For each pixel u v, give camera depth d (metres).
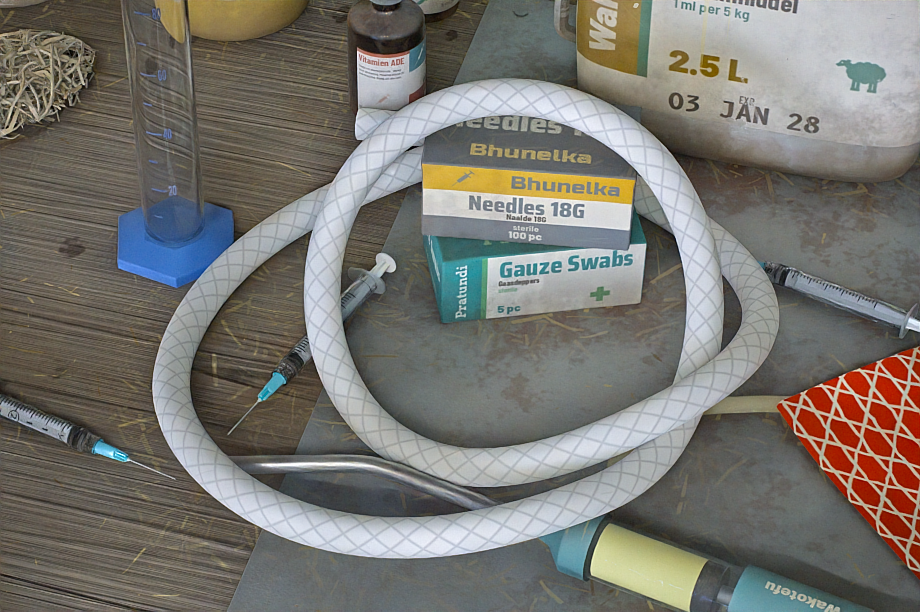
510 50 1.248
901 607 0.966
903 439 1.032
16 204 1.149
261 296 1.103
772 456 1.029
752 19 1.110
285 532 0.951
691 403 0.977
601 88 1.167
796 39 1.111
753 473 1.021
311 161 1.178
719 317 1.018
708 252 1.024
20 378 1.059
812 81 1.125
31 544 0.985
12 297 1.099
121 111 1.205
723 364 0.992
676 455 0.983
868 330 1.090
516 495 1.009
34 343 1.076
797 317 1.096
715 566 0.946
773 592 0.929
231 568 0.977
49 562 0.978
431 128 1.048
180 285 1.106
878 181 1.165
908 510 1.003
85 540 0.987
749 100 1.144
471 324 1.089
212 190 1.160
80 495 1.006
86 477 1.014
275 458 1.001
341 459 1.000
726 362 0.993
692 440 1.035
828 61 1.115
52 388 1.054
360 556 0.982
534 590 0.970
